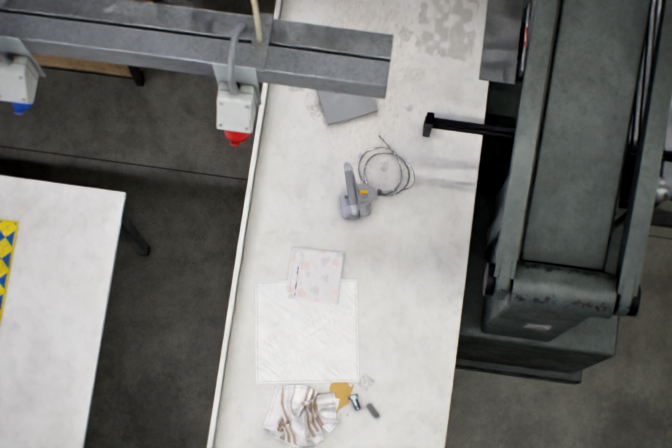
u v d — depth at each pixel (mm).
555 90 3316
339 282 4047
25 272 4153
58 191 4205
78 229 4181
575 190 3373
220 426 3969
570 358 4359
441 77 4186
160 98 5150
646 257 5025
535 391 4924
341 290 4051
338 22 4222
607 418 4904
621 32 3270
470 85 4181
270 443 3959
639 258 3292
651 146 3234
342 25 4220
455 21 4223
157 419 4904
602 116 3324
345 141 4144
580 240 3404
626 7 3255
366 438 3962
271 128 4153
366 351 4014
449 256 4072
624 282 3308
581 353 4182
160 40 2889
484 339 4175
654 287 5002
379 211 4100
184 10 2913
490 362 4831
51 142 5115
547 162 3361
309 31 2903
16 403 4071
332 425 3969
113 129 5125
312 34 2902
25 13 2924
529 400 4918
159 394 4923
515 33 4213
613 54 3285
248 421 3972
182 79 5165
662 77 3209
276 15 4185
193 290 5000
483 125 4006
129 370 4940
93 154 5106
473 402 4917
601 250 3407
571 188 3373
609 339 4161
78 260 4161
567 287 3324
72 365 4095
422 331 4026
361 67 2876
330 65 2877
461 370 4940
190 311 4985
